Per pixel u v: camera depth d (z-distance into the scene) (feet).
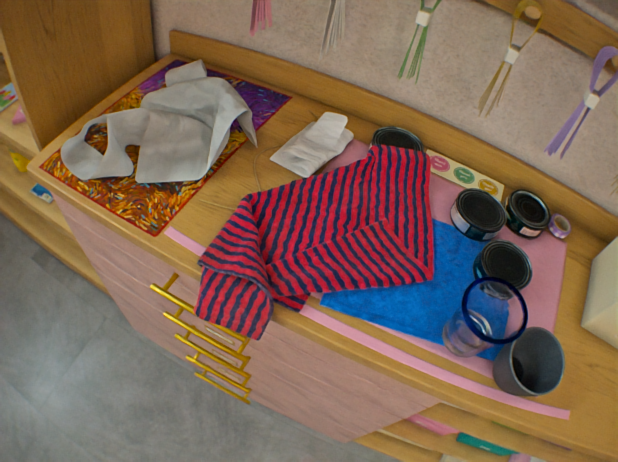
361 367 1.882
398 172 2.081
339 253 1.802
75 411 3.761
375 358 1.596
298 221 1.889
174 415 3.962
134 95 2.326
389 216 1.969
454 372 1.589
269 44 2.316
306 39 2.182
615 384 1.591
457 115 2.126
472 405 1.518
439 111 2.164
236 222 1.786
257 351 2.443
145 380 4.130
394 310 1.709
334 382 2.245
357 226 1.900
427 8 1.582
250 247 1.697
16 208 4.673
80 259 4.414
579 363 1.651
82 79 2.203
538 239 2.052
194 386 4.183
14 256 4.691
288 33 2.197
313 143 2.171
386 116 2.303
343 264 1.760
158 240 1.779
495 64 1.779
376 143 2.147
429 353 1.629
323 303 1.692
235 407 4.115
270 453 3.870
